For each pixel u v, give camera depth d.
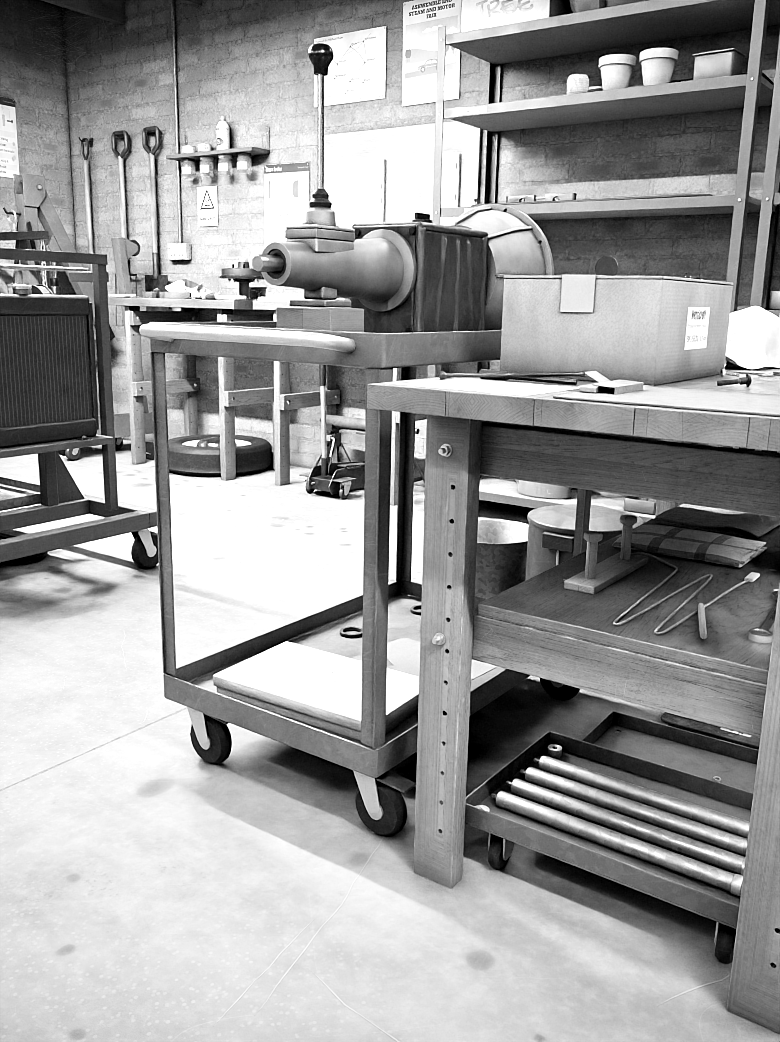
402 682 1.709
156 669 2.200
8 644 2.336
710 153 3.422
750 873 1.119
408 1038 1.116
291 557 3.175
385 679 1.446
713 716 1.147
